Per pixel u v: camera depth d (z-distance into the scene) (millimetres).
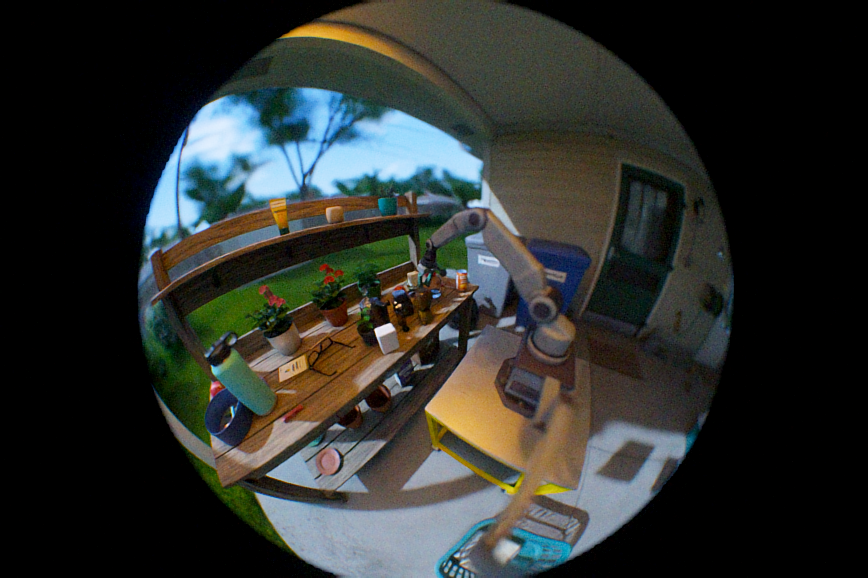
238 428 187
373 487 577
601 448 564
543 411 246
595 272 1495
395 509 476
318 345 552
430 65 554
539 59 345
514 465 292
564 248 1230
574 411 384
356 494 521
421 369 1110
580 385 461
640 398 719
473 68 585
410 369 984
